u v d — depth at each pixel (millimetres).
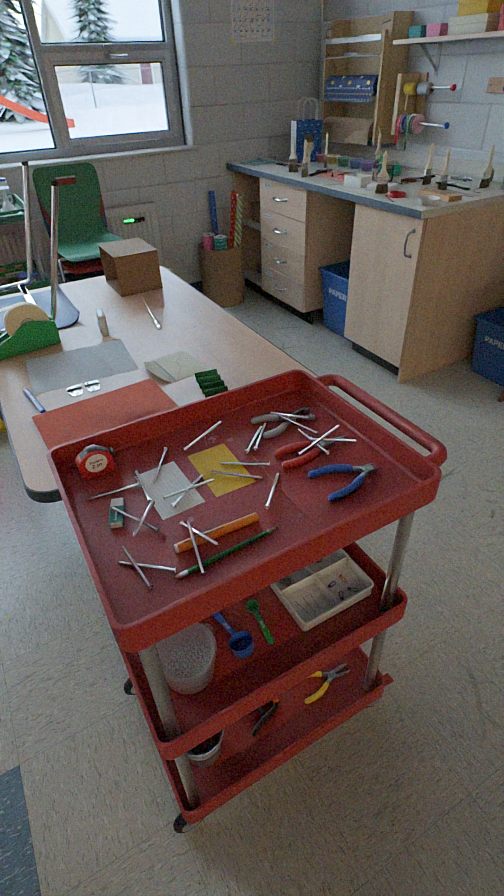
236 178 3384
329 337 3078
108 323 1590
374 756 1210
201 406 980
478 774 1172
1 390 1272
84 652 1455
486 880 1021
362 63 2983
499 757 1199
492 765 1186
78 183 2774
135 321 1595
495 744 1222
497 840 1072
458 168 2638
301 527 758
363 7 2866
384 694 1328
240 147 3326
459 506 1876
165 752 801
